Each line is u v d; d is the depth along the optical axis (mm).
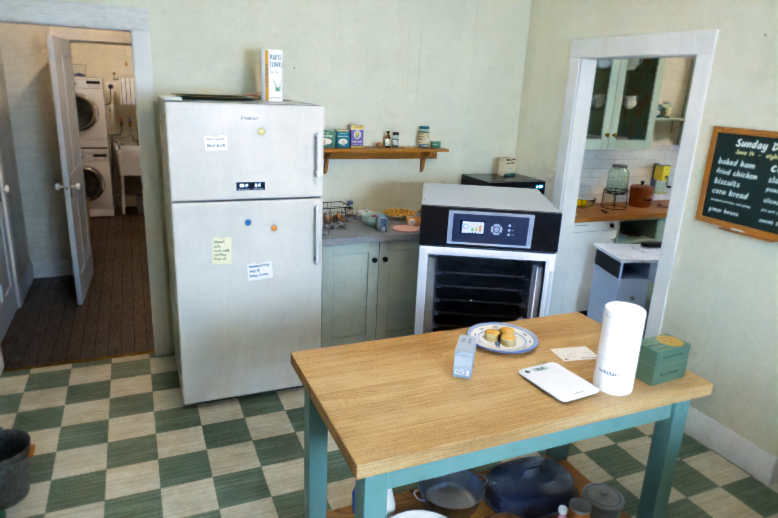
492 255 2954
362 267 3710
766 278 2833
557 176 4151
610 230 4667
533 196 3305
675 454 2077
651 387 1932
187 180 2932
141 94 3423
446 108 4266
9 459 2424
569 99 3980
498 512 2282
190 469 2798
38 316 4428
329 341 3756
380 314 3854
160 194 3637
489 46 4266
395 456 1509
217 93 3606
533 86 4350
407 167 4273
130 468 2784
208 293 3138
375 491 1565
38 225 5136
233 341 3273
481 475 2332
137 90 3408
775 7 2701
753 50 2810
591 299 4401
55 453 2866
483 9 4164
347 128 4005
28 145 4937
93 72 7564
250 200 3100
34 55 4778
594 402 1821
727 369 3060
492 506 2312
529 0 4292
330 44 3800
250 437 3070
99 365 3739
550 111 4196
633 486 2833
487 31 4225
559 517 2025
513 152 4610
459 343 1968
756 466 2936
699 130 3104
